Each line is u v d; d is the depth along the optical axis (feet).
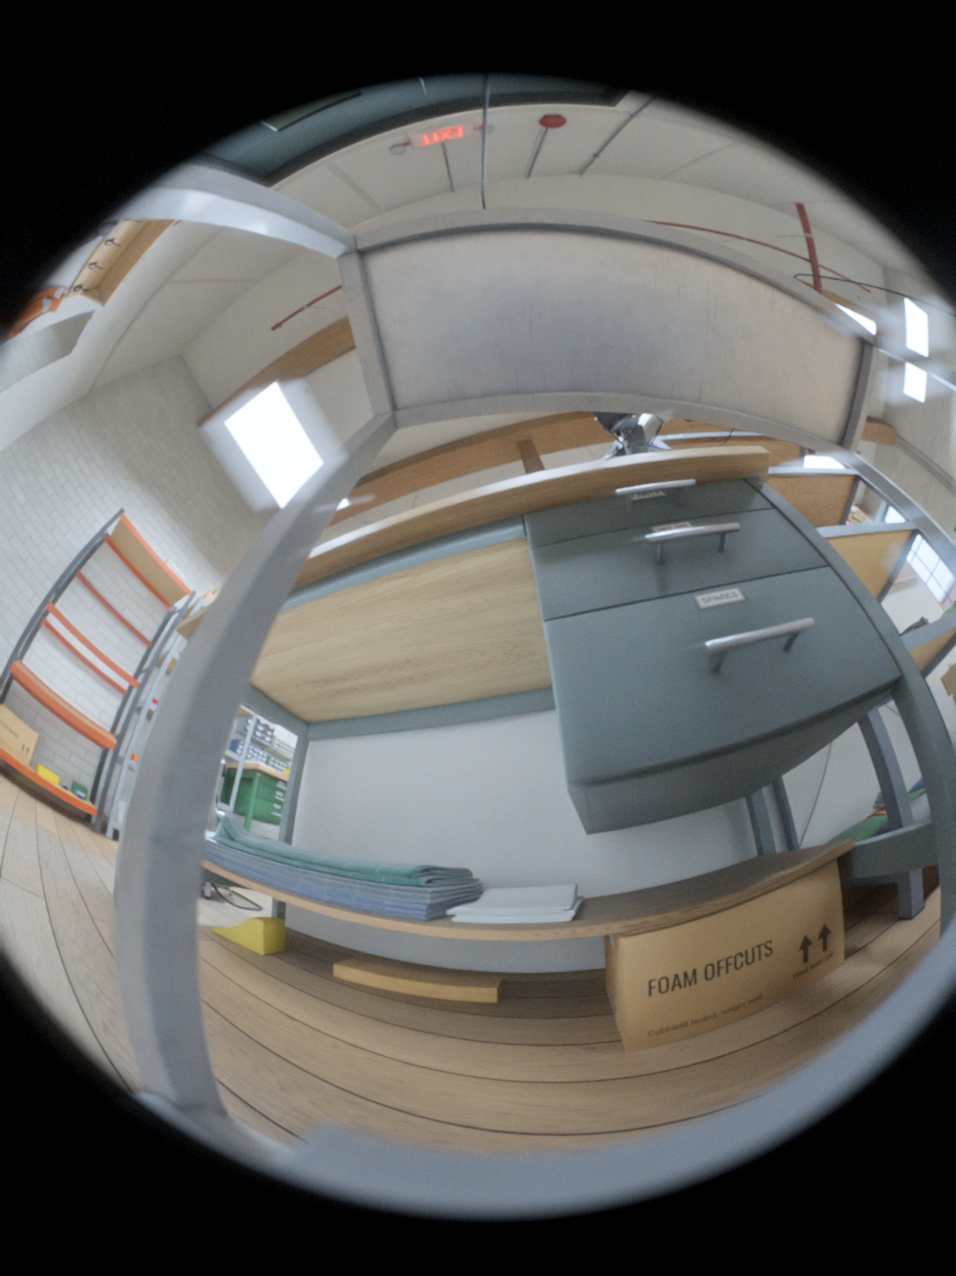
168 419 5.162
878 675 0.663
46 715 2.215
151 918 0.167
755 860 1.613
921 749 0.467
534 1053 0.696
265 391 5.043
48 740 2.143
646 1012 0.699
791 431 1.223
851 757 1.919
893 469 5.869
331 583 2.019
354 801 3.389
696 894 1.215
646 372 1.233
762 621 0.979
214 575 7.619
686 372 1.187
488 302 0.986
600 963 1.791
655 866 2.209
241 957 1.238
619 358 1.192
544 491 1.709
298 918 2.542
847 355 0.662
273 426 5.814
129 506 4.529
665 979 0.785
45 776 1.599
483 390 1.373
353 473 0.980
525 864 2.561
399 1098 0.331
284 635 2.592
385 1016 1.015
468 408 1.373
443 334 1.116
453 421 8.868
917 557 6.287
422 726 3.512
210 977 0.759
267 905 3.299
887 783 0.806
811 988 0.410
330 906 1.432
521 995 1.432
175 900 0.222
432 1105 0.316
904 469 5.159
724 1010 0.570
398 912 1.419
